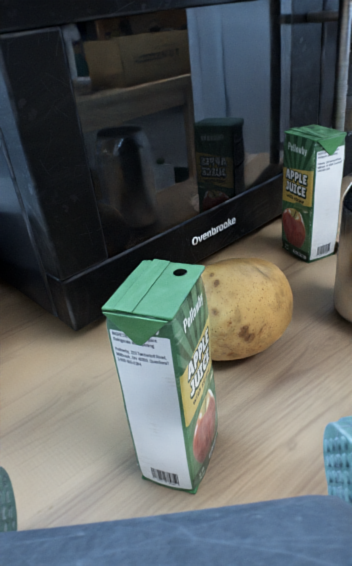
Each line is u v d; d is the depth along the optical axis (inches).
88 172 12.55
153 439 8.96
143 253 14.97
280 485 9.58
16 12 9.92
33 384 13.14
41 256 13.41
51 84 11.03
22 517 9.58
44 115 11.17
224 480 9.83
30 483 10.30
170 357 7.58
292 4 16.08
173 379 7.85
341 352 12.85
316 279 16.23
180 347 7.57
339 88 17.05
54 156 11.70
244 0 14.47
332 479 4.41
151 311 7.37
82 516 9.47
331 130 15.52
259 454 10.29
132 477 10.15
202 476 9.83
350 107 20.00
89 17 11.13
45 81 10.91
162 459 9.22
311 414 11.10
